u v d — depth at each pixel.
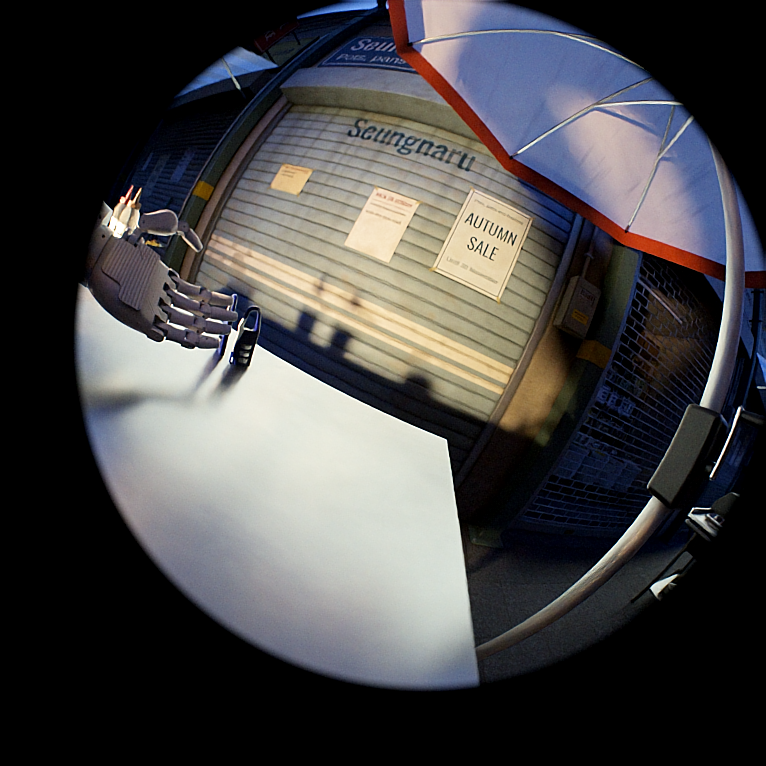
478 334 1.426
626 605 0.620
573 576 1.017
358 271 1.423
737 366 1.361
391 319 1.438
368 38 1.076
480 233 1.378
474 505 1.459
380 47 1.096
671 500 0.178
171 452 0.099
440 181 1.362
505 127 0.904
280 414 0.226
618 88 0.418
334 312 1.439
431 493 0.217
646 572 0.938
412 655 0.053
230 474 0.122
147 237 1.391
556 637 0.502
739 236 0.155
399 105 1.189
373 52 1.104
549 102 0.666
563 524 1.557
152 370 0.144
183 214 1.169
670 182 0.634
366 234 1.388
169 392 0.142
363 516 0.154
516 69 0.550
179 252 1.267
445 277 1.410
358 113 1.310
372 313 1.433
